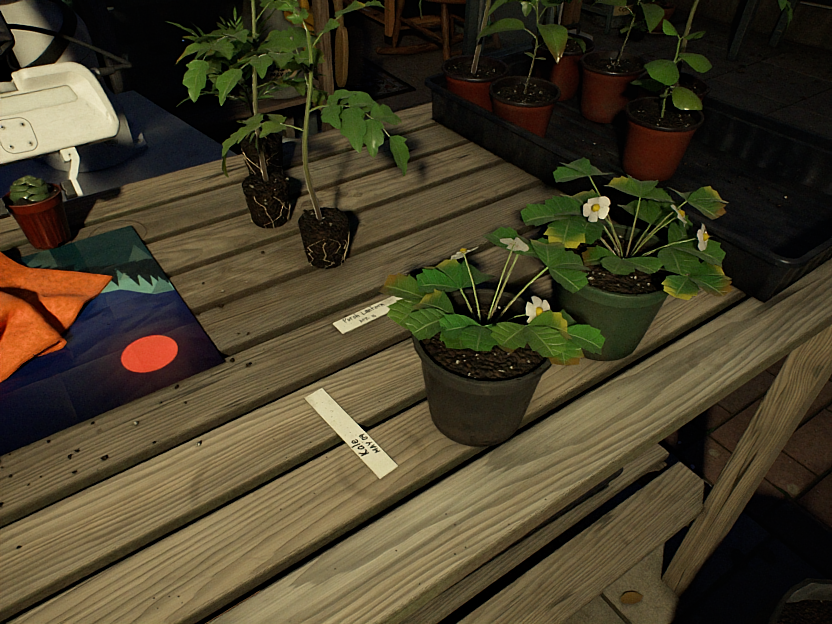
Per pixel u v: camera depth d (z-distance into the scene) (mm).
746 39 3640
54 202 641
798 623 863
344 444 488
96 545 424
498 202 757
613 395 529
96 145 1083
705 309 614
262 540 428
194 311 607
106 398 516
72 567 413
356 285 635
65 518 439
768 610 824
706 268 481
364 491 457
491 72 873
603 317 516
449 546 426
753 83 3156
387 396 524
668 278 468
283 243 687
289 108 2319
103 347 559
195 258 664
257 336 578
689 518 1057
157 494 453
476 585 965
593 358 556
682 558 1169
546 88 832
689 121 755
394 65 3282
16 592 401
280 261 663
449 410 460
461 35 3470
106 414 507
